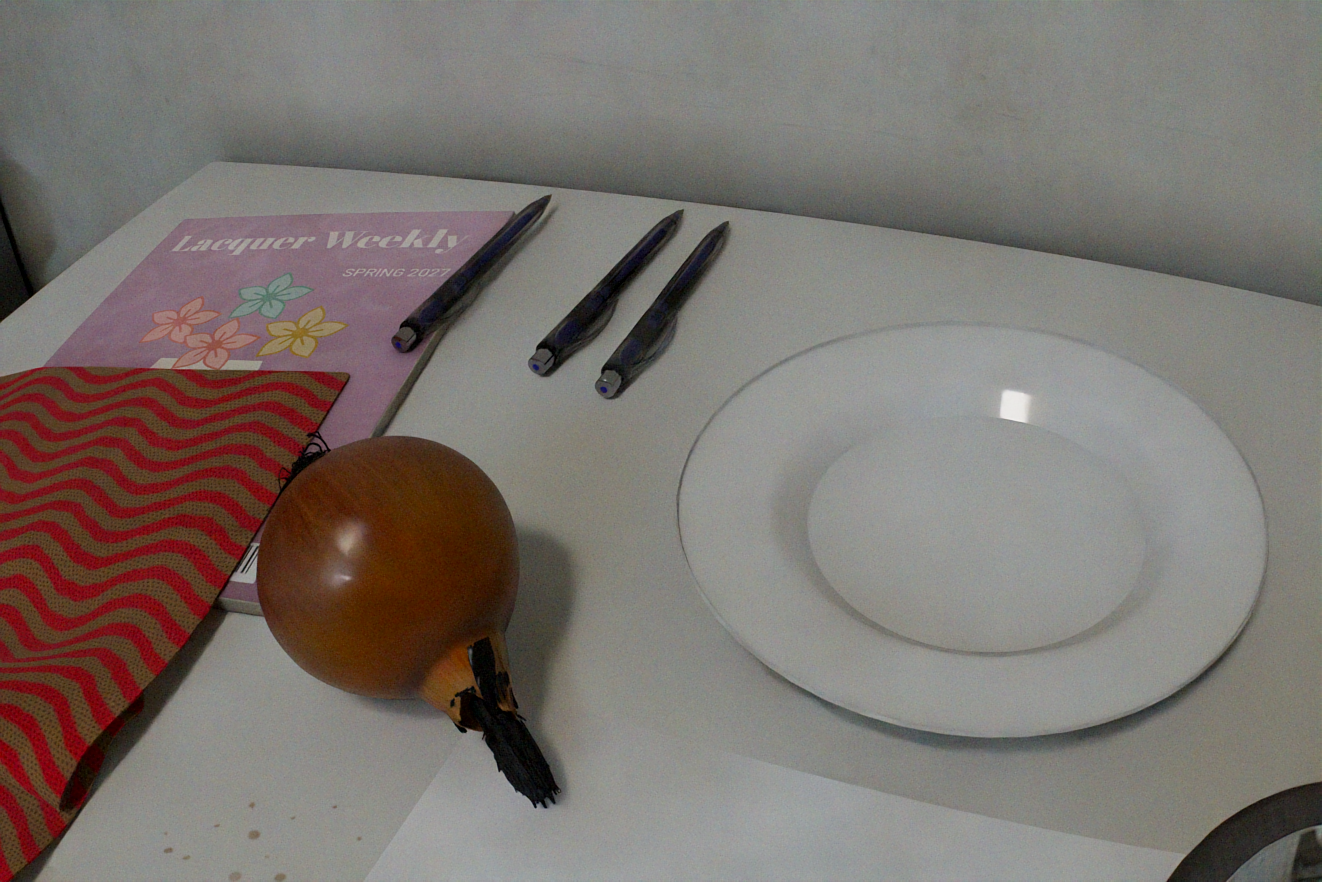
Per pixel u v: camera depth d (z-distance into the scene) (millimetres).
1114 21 445
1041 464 393
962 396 420
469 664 308
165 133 736
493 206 606
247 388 478
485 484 327
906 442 411
